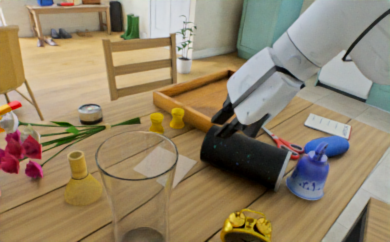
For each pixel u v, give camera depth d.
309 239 0.532
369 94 3.046
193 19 3.540
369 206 0.660
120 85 2.885
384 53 0.314
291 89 0.390
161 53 3.972
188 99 0.984
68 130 0.621
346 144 0.785
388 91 2.852
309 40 0.348
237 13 4.042
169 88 0.960
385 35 0.309
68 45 3.889
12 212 0.518
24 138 0.543
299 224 0.562
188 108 0.842
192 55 3.803
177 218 0.545
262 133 0.860
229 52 4.328
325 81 3.285
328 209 0.606
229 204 0.591
